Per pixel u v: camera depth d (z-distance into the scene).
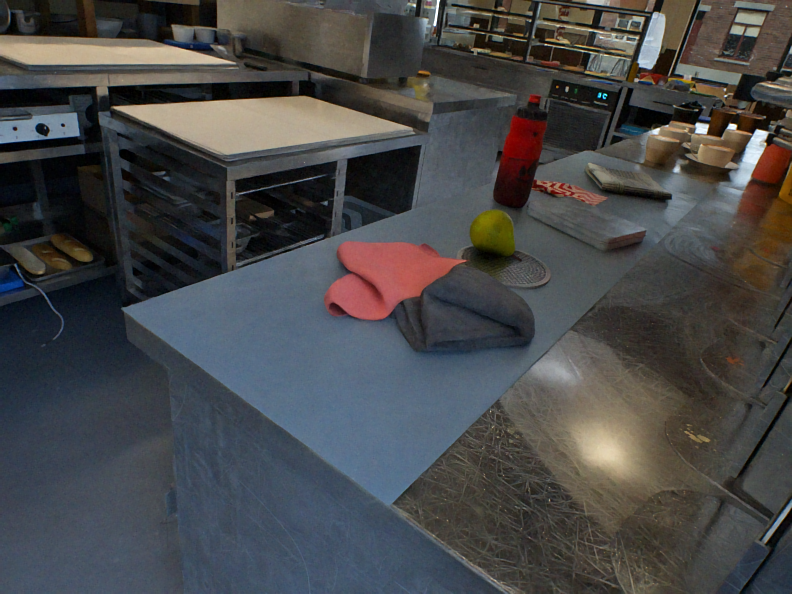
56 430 1.594
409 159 2.277
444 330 0.593
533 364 0.611
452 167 2.431
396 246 0.797
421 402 0.527
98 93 1.786
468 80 5.102
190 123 1.706
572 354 0.643
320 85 2.442
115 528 1.347
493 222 0.819
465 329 0.613
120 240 1.949
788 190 1.453
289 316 0.630
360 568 0.496
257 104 2.092
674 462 0.502
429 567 0.409
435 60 5.236
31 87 1.603
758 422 0.444
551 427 0.522
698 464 0.500
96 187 2.384
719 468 0.499
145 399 1.755
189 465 0.658
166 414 1.709
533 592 0.370
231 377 0.522
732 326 0.764
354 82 2.303
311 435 0.469
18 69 1.626
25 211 2.379
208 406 0.578
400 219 0.953
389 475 0.441
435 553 0.399
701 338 0.721
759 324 0.774
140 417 1.683
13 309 2.084
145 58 2.019
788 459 0.432
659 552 0.409
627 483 0.471
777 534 0.300
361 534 0.477
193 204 1.814
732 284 0.900
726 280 0.911
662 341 0.699
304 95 2.520
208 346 0.559
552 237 0.976
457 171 2.483
